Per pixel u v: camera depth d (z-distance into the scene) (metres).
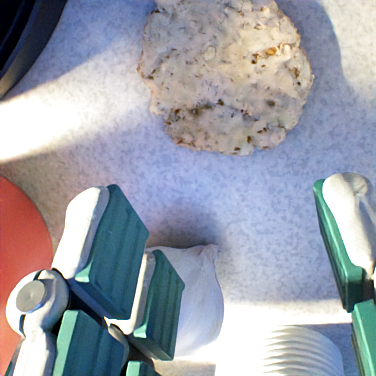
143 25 0.147
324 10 0.131
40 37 0.145
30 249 0.170
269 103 0.142
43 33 0.145
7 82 0.152
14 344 0.148
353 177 0.083
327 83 0.142
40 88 0.166
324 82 0.142
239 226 0.175
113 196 0.087
